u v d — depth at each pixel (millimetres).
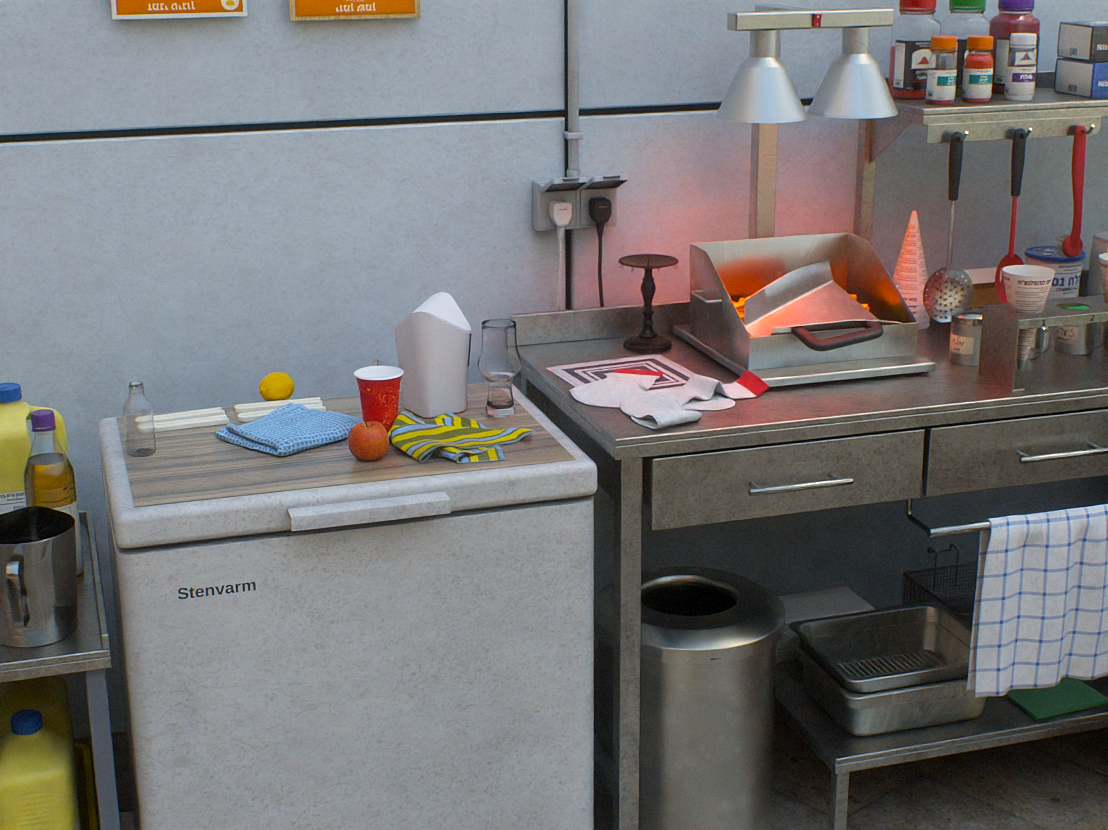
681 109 3155
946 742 2955
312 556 2486
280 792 2582
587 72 3058
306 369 3058
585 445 2898
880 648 3179
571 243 3153
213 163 2901
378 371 2712
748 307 2899
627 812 2788
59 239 2859
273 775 2570
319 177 2964
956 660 3125
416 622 2569
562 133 3077
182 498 2434
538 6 2995
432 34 2952
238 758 2544
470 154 3036
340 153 2963
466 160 3036
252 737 2541
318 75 2912
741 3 3110
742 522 3432
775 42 2826
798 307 2971
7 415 2733
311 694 2550
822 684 3033
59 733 2654
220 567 2447
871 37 3209
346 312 3050
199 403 3015
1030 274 2841
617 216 3156
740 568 3462
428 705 2617
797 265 3129
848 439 2695
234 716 2522
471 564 2569
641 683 2838
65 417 2949
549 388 2881
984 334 2863
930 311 3035
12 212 2823
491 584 2589
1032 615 2850
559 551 2609
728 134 3177
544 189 3022
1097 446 2819
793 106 2825
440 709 2625
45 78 2778
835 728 2999
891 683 2925
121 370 2956
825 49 3188
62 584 2463
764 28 2813
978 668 2849
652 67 3093
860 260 3106
